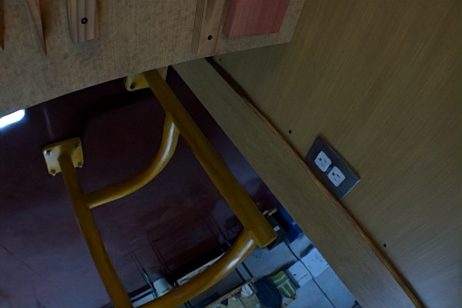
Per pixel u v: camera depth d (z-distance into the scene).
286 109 0.593
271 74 0.592
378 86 0.402
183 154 2.310
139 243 3.123
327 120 0.512
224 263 1.196
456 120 0.314
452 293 0.378
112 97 1.465
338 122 0.493
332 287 5.696
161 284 4.765
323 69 0.478
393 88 0.382
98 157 1.734
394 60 0.364
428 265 0.412
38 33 0.226
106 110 1.504
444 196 0.361
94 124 1.520
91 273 2.974
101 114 1.501
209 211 3.652
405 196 0.422
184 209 3.142
